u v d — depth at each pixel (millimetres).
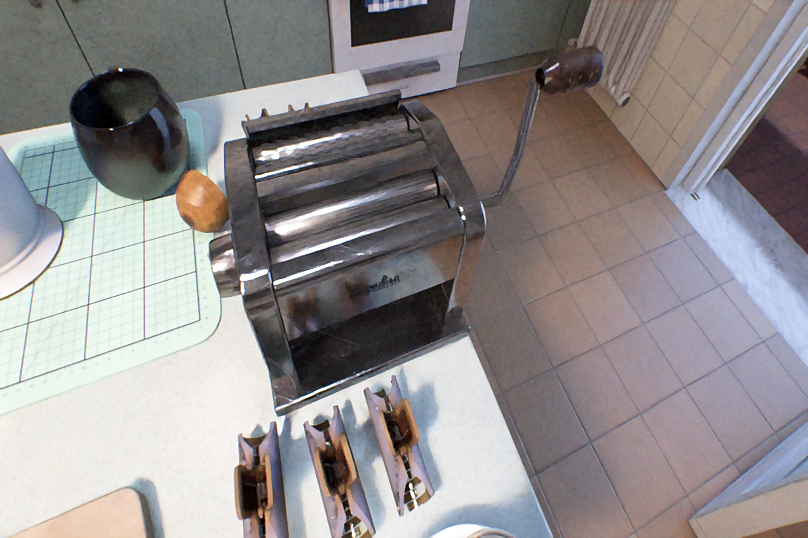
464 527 299
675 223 1650
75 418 339
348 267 280
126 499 300
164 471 325
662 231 1620
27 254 387
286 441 346
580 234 1571
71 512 292
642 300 1440
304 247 293
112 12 1195
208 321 390
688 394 1274
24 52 1172
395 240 292
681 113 1623
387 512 326
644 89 1757
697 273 1527
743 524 928
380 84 1717
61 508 307
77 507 295
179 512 312
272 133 360
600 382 1266
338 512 296
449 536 296
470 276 355
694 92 1558
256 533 284
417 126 359
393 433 324
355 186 355
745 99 1469
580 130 1900
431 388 381
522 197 1642
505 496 340
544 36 1929
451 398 378
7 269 376
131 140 394
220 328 391
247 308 263
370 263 286
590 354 1312
